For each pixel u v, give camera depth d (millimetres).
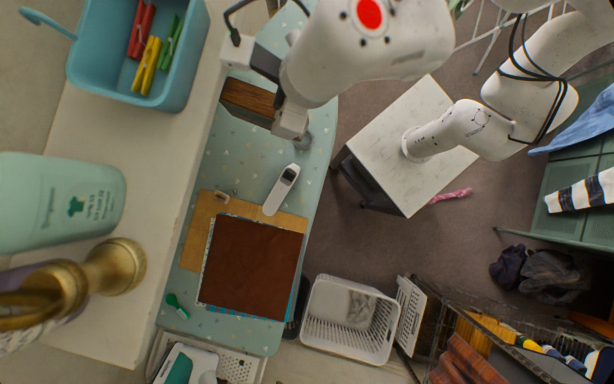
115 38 302
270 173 673
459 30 1561
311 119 678
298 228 666
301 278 1513
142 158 323
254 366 680
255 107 441
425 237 1523
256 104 441
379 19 204
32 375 394
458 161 870
